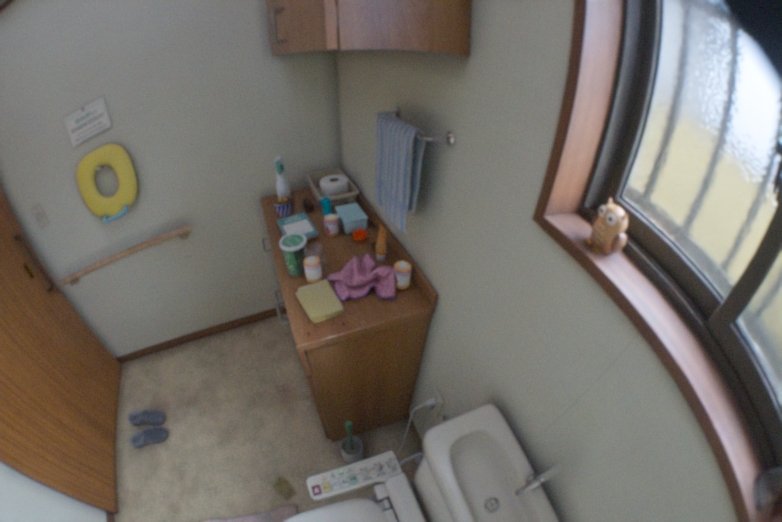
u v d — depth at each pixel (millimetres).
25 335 862
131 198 1062
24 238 841
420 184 761
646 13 110
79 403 1185
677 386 232
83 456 1076
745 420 158
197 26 675
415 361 1122
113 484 1233
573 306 409
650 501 274
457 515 528
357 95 919
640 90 219
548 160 359
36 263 951
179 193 1199
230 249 1525
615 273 322
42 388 919
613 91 244
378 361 1038
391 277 922
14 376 743
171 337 1802
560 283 424
